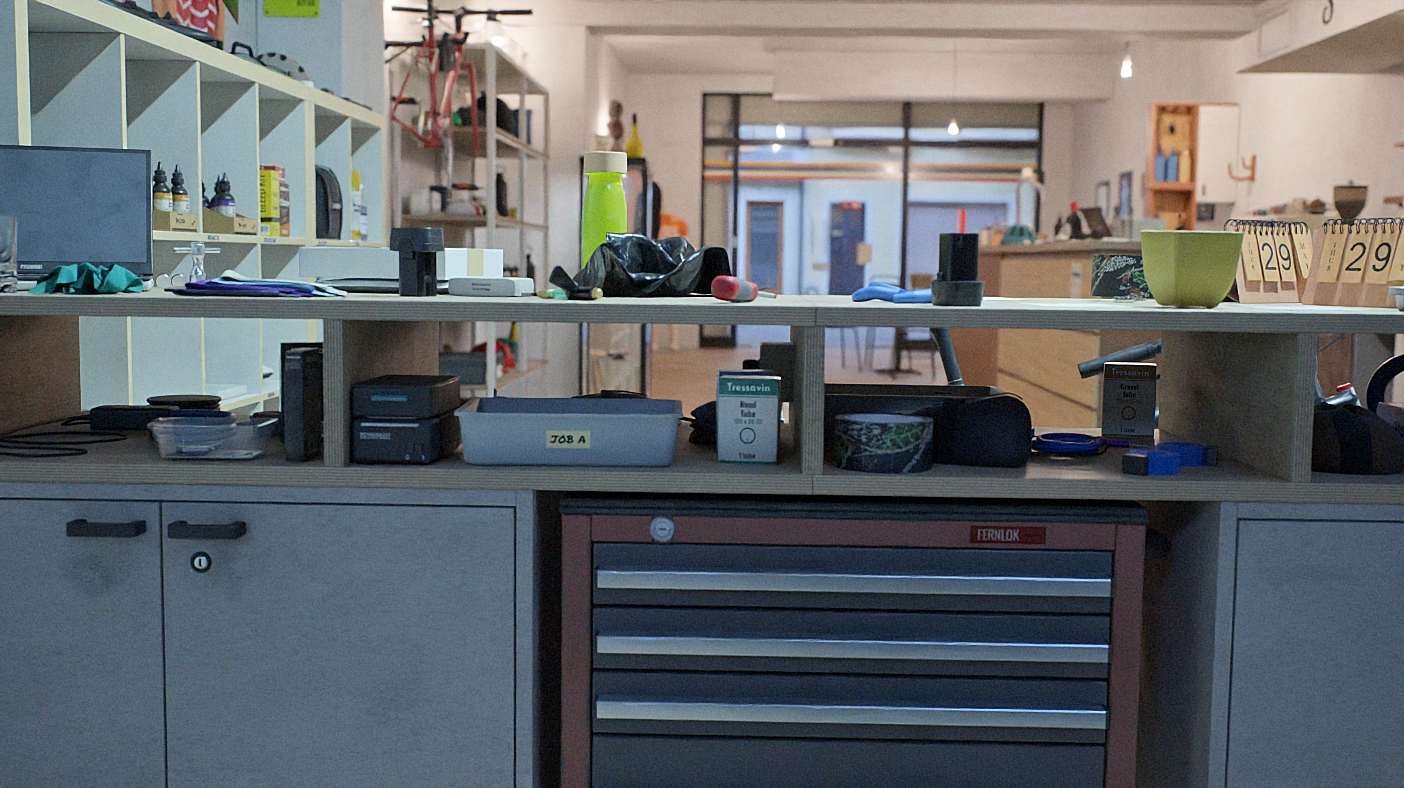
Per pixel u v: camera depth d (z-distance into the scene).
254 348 3.279
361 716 1.674
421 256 1.760
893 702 1.666
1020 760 1.677
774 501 1.659
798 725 1.680
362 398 1.657
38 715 1.684
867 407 1.937
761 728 1.681
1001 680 1.670
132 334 2.927
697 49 15.314
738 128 17.430
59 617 1.673
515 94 8.253
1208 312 1.604
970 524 1.652
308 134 3.610
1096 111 16.042
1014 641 1.647
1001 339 9.368
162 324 2.924
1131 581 1.653
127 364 2.576
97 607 1.671
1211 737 1.650
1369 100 9.030
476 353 6.972
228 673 1.674
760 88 17.352
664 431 1.664
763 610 1.671
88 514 1.661
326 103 3.757
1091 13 8.694
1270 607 1.636
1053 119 17.297
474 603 1.659
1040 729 1.673
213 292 1.667
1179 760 1.764
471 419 1.655
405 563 1.657
